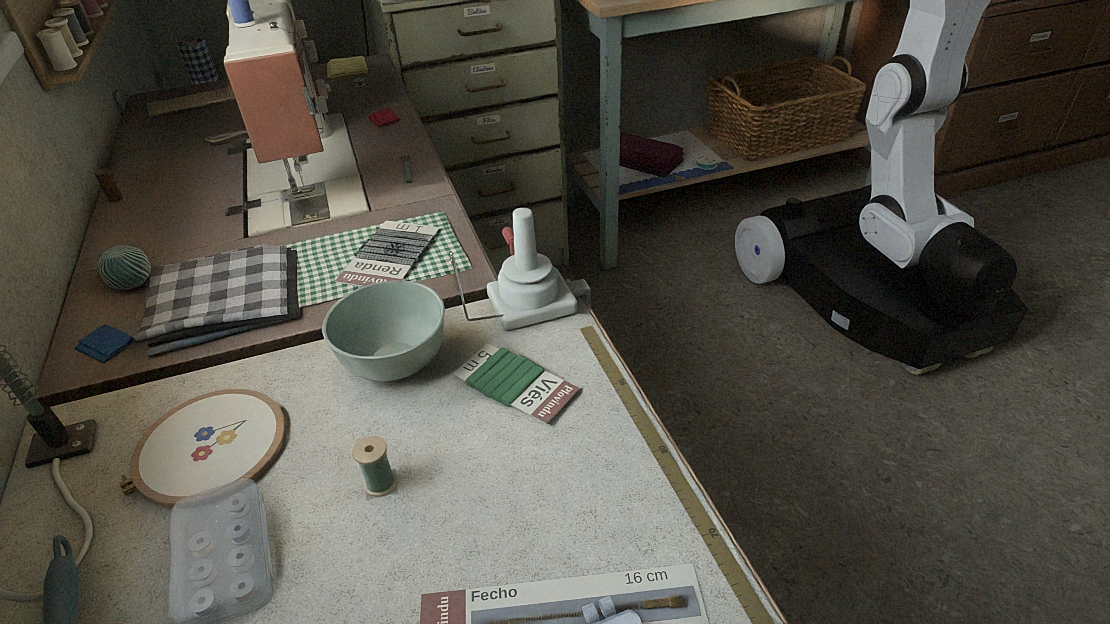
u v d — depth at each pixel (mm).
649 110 2411
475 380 753
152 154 1233
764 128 2144
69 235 989
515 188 1921
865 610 1322
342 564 602
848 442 1631
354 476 674
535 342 811
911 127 1706
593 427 709
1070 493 1498
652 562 592
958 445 1610
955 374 1783
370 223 1025
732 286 2098
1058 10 2080
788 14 2363
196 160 1207
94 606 581
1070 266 2105
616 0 1679
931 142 1735
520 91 1786
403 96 1383
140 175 1173
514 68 1743
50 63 1048
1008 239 2225
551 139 1900
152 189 1134
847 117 2237
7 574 607
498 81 1750
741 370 1826
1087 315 1933
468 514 636
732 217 2389
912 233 1695
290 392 765
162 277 917
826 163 2651
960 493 1511
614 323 1991
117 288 909
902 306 1736
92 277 949
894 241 1748
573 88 2265
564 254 2183
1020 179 2506
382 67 1511
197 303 869
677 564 589
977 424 1655
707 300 2053
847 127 2262
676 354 1883
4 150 861
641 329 1966
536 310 822
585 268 2199
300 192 1079
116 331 848
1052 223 2284
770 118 2127
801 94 2452
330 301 886
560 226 2090
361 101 1373
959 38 1552
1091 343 1848
